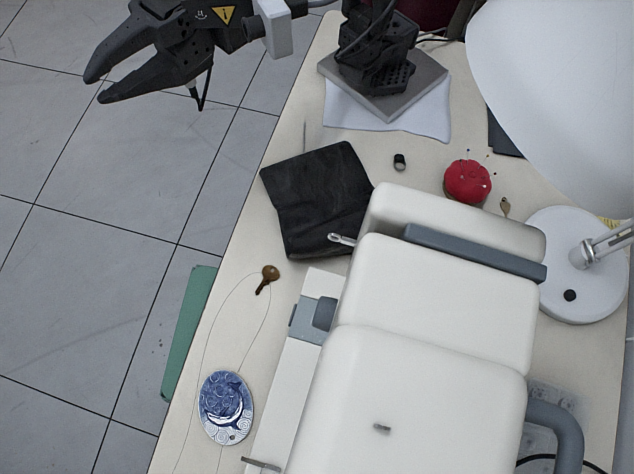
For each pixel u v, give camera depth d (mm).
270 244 517
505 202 540
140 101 1481
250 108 1478
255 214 528
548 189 552
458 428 179
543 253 210
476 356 194
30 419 1164
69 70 1523
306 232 478
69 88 1497
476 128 575
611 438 462
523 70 147
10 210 1349
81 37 1572
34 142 1427
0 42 1561
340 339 193
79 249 1315
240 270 507
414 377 185
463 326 197
